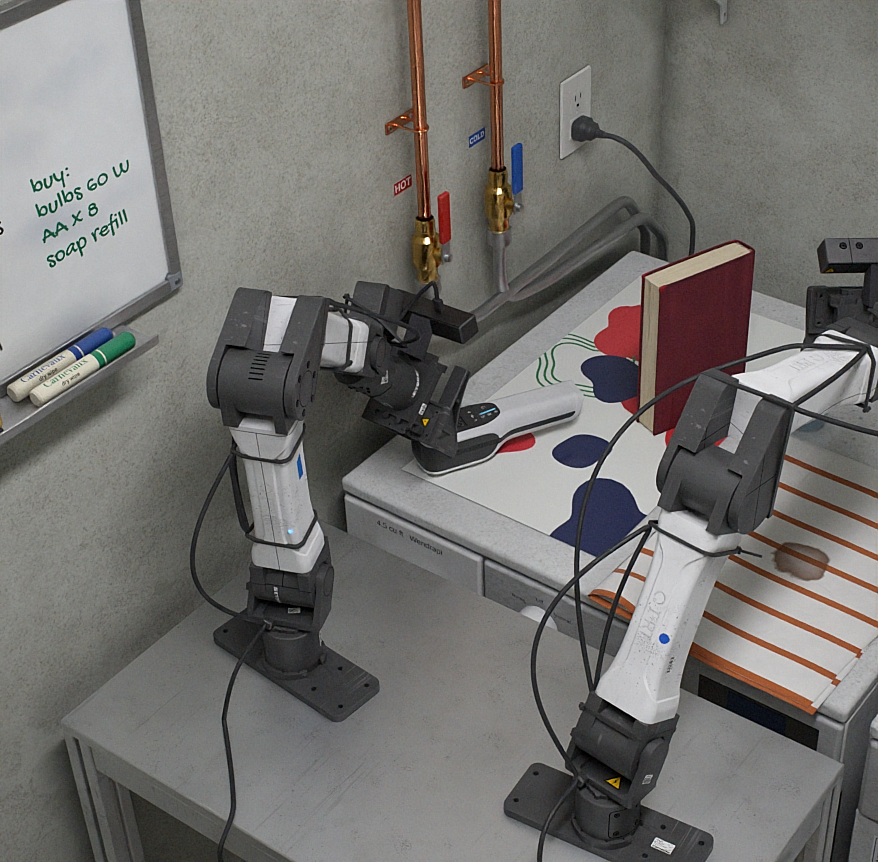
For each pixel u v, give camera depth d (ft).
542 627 5.061
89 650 6.096
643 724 5.043
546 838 5.366
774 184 8.002
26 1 4.801
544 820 5.384
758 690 5.905
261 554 5.705
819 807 5.486
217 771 5.645
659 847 5.279
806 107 7.680
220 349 5.279
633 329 7.615
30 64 4.905
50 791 6.197
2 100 4.868
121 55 5.180
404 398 6.437
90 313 5.462
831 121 7.636
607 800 5.197
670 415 6.948
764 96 7.789
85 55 5.063
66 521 5.756
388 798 5.523
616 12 7.525
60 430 5.577
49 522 5.689
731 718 5.753
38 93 4.967
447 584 6.356
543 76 7.220
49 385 5.205
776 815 5.407
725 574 6.259
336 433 6.892
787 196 7.991
